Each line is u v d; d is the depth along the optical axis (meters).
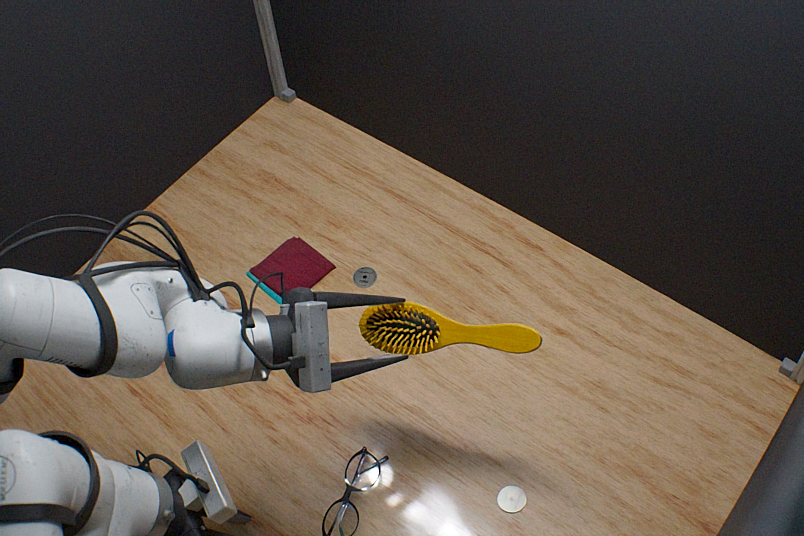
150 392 1.263
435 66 1.291
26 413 1.252
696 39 0.947
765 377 1.204
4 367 0.790
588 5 1.020
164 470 1.187
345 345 1.290
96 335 0.802
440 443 1.187
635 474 1.136
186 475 0.869
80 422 1.239
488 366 1.252
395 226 1.414
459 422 1.203
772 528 0.092
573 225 1.335
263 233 1.425
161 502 0.873
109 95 1.289
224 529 1.131
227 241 1.421
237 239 1.422
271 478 1.172
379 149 1.517
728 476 1.121
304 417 1.224
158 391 1.263
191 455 0.931
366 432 1.204
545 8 1.069
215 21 1.398
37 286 0.770
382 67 1.377
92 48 1.217
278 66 1.561
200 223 1.448
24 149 1.200
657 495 1.116
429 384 1.242
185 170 1.515
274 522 1.133
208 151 1.542
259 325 0.925
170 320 0.915
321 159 1.513
